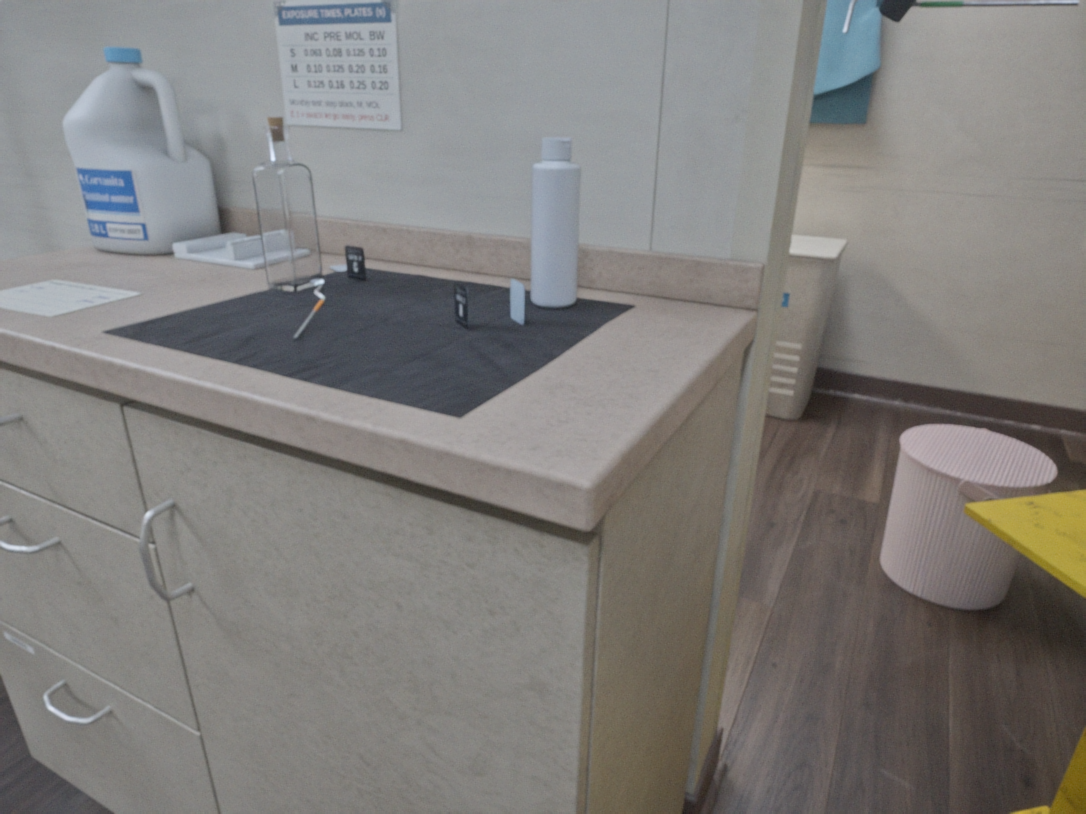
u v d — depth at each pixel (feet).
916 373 8.899
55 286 2.686
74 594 2.737
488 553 1.615
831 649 4.974
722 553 2.971
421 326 2.273
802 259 7.820
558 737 1.722
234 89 3.336
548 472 1.396
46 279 2.804
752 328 2.508
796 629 5.160
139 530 2.327
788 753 4.168
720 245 2.539
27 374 2.344
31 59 3.941
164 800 3.040
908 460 5.389
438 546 1.684
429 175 3.002
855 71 7.702
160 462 2.124
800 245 8.153
